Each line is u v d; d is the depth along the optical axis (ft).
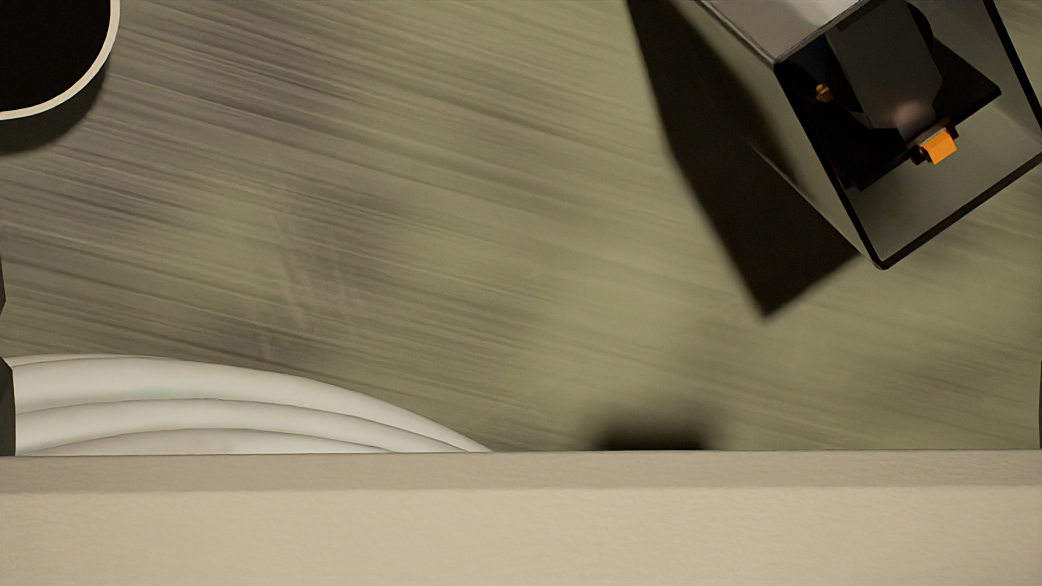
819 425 1.093
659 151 1.003
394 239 0.979
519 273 1.006
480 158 0.976
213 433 0.871
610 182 1.002
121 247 0.940
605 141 0.993
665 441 1.068
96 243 0.936
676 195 1.015
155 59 0.912
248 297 0.968
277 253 0.964
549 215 0.999
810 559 0.344
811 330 1.069
